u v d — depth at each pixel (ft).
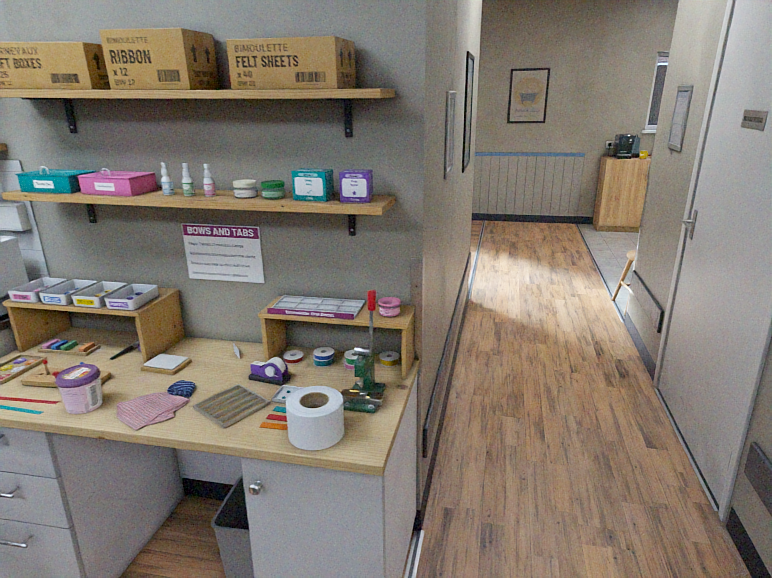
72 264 6.861
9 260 6.469
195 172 6.053
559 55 21.254
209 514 7.421
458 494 7.707
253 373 5.778
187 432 4.905
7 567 6.124
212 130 5.839
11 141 6.438
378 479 4.597
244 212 6.089
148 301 6.206
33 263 6.959
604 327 13.060
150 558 6.759
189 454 7.425
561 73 21.448
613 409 9.720
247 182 5.491
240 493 6.737
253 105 5.645
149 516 6.988
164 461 7.211
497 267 17.611
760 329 6.583
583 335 12.645
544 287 15.760
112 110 6.019
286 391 5.521
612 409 9.720
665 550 6.793
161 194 5.786
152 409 5.140
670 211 10.316
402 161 5.498
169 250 6.479
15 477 5.594
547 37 21.138
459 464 8.319
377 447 4.652
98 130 6.140
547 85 21.659
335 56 4.691
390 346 6.263
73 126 6.159
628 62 20.839
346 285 6.119
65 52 5.264
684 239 9.378
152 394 5.365
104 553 6.233
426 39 5.114
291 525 5.000
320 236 5.983
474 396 10.159
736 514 6.925
